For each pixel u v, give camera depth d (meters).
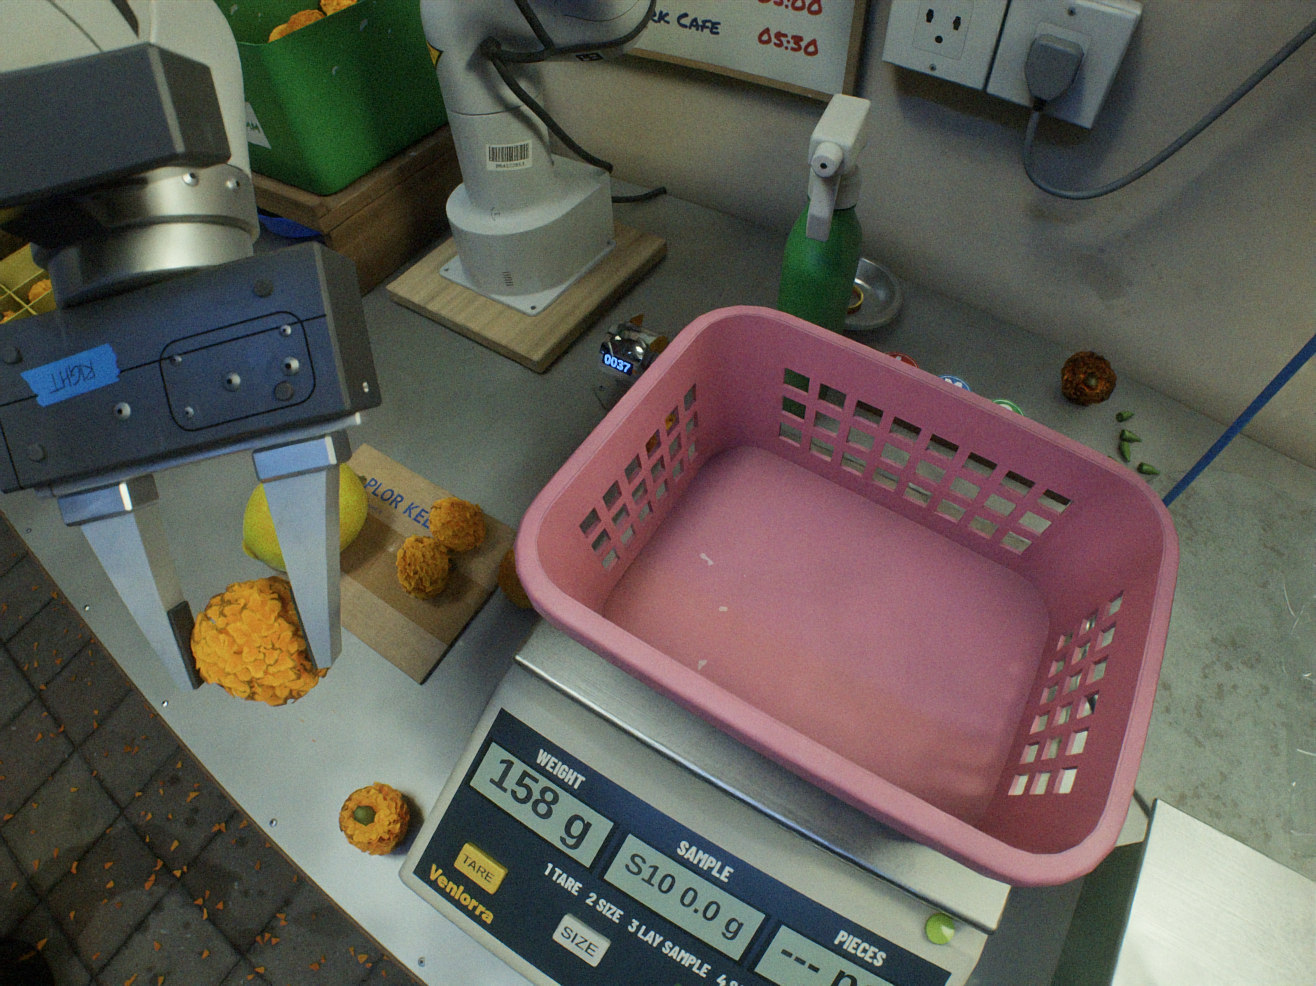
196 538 0.489
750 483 0.374
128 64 0.116
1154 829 0.282
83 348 0.188
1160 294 0.498
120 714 1.192
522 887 0.304
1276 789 0.349
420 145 0.632
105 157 0.122
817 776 0.206
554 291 0.607
